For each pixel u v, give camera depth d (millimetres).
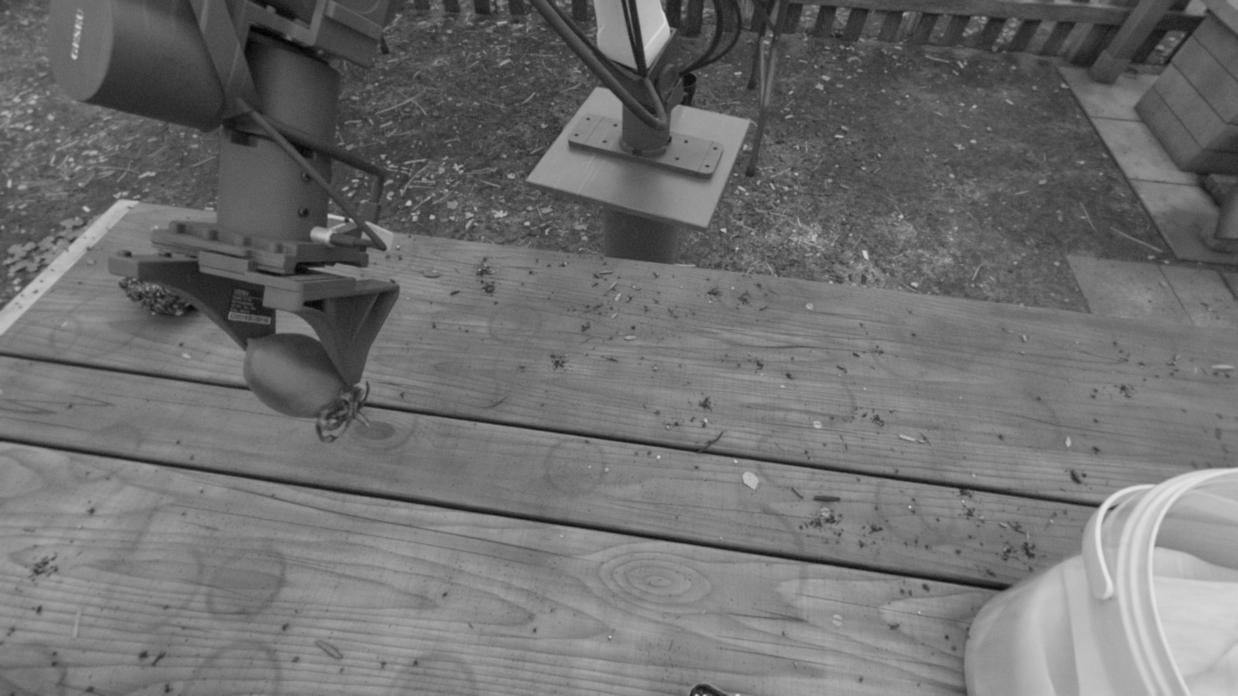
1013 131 2211
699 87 2358
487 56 2471
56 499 453
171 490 460
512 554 436
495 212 1852
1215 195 1965
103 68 237
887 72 2468
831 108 2283
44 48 2432
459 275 611
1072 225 1880
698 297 599
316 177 306
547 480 472
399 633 401
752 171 1967
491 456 484
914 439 501
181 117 274
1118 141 2175
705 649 399
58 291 584
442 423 502
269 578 421
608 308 587
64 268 603
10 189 1873
